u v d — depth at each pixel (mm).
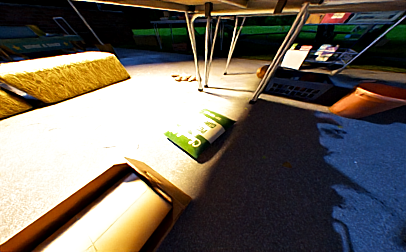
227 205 401
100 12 3632
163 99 987
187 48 2715
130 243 291
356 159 533
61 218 333
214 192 433
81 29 3486
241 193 430
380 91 705
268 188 442
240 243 331
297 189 438
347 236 340
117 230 309
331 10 735
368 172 486
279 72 1115
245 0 459
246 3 478
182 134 551
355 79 1292
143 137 651
